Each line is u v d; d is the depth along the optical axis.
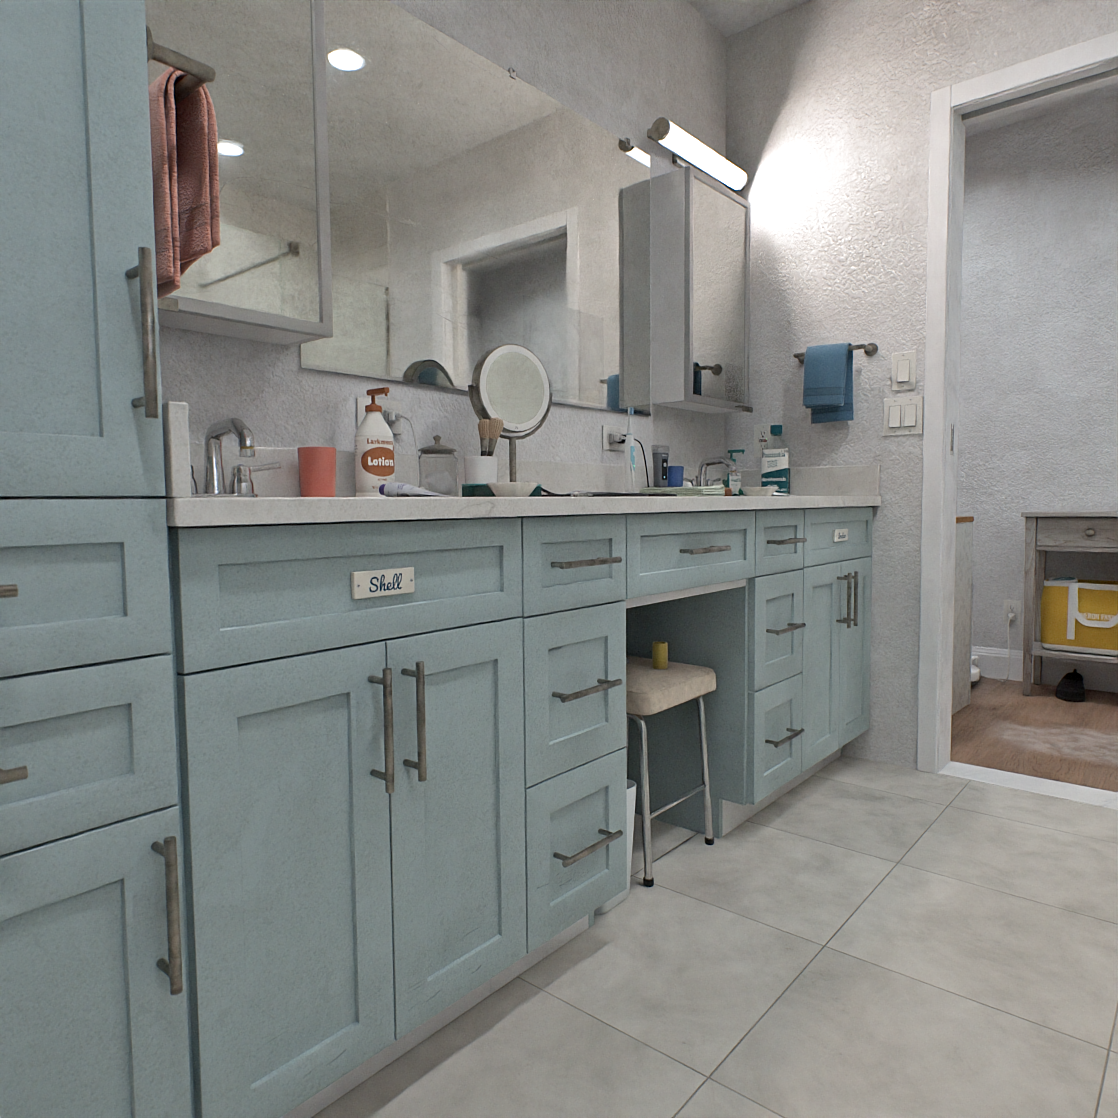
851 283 2.539
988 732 2.874
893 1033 1.262
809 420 2.654
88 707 0.771
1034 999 1.344
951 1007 1.325
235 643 0.897
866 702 2.540
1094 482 3.457
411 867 1.107
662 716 2.083
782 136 2.660
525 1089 1.149
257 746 0.929
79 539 0.760
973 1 2.270
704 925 1.588
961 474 3.801
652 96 2.438
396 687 1.076
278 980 0.961
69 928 0.771
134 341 0.791
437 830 1.152
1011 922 1.588
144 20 0.788
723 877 1.789
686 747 2.040
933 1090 1.139
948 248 2.349
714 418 2.804
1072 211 3.454
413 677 1.098
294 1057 0.982
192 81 0.874
